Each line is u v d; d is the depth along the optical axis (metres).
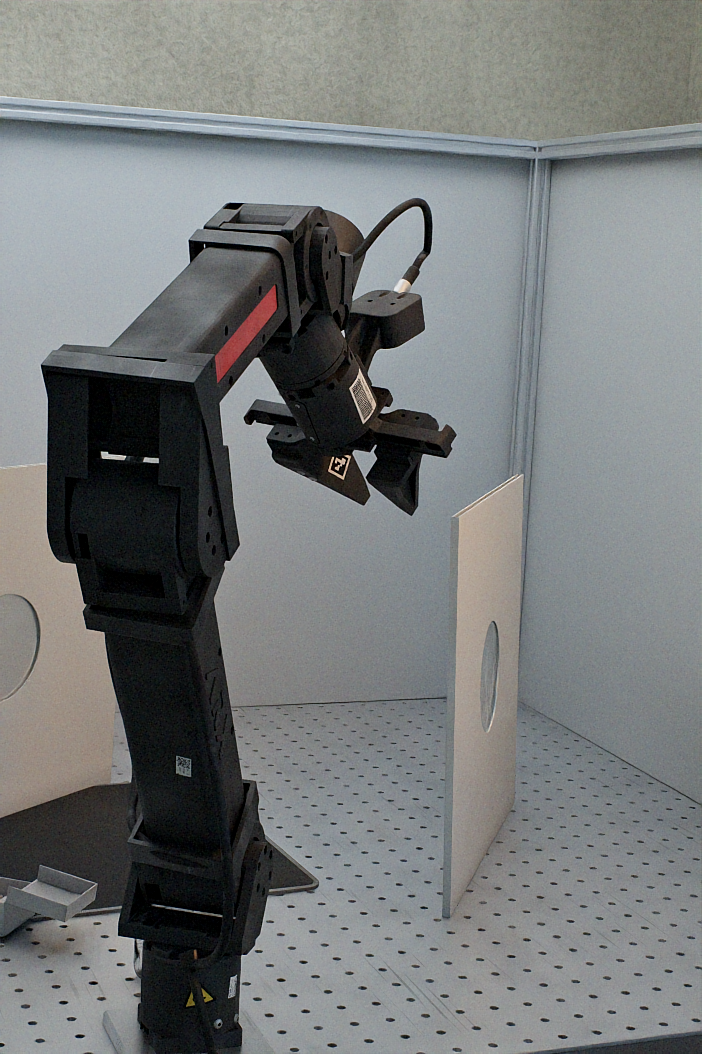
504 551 1.479
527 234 1.922
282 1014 1.129
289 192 1.826
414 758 1.736
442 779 1.671
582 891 1.384
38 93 1.775
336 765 1.698
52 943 1.225
